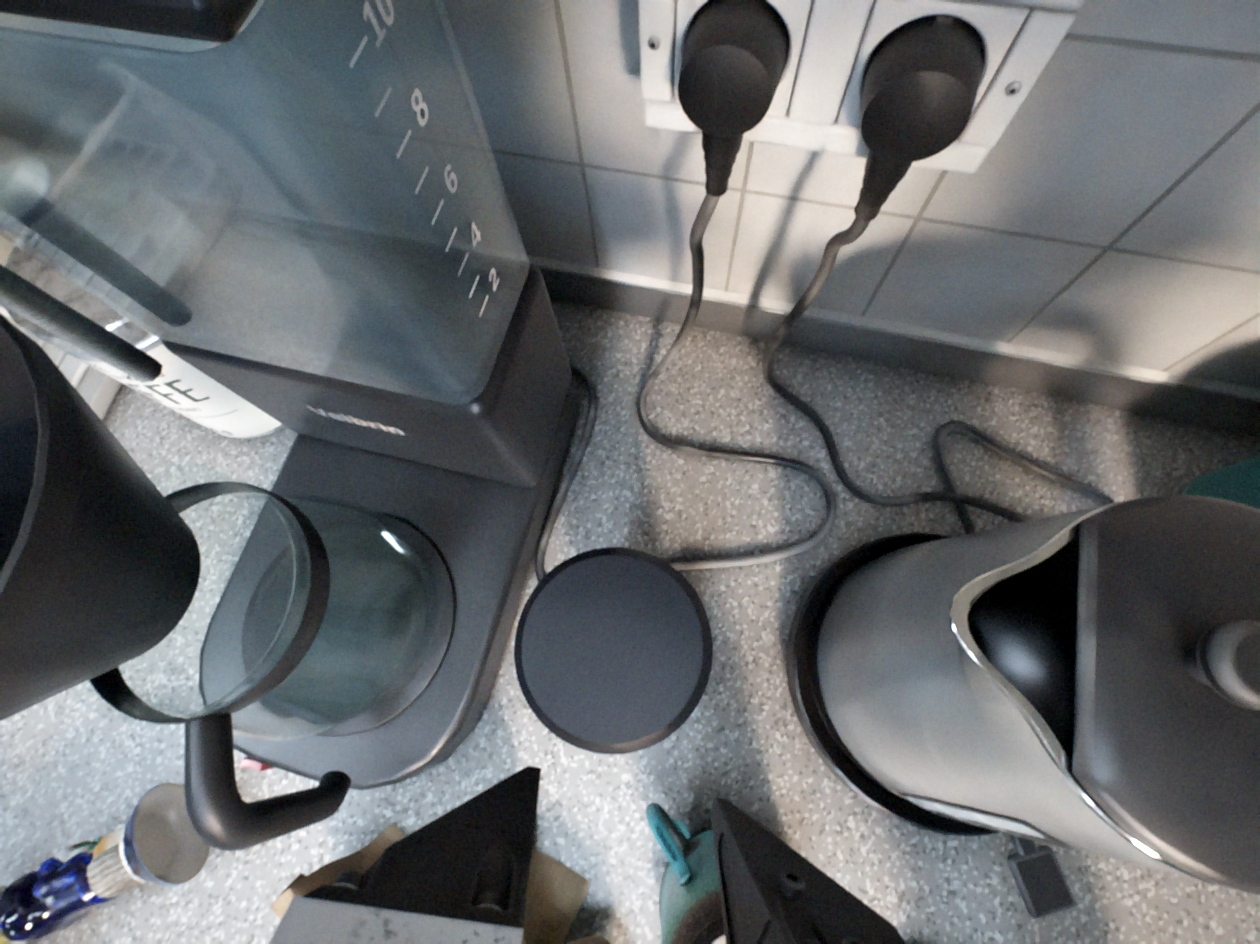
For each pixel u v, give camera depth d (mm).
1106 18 219
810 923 129
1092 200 288
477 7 277
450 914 108
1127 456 418
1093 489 406
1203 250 297
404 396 279
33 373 136
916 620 246
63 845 380
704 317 457
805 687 365
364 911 103
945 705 224
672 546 418
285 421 380
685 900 271
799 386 451
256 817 236
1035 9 177
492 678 381
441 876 118
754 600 402
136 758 394
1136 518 190
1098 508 199
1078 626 185
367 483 399
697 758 373
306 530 255
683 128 245
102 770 393
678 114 240
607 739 172
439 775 380
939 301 380
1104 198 285
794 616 393
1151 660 174
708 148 231
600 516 428
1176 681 171
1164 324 349
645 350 470
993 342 403
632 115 310
